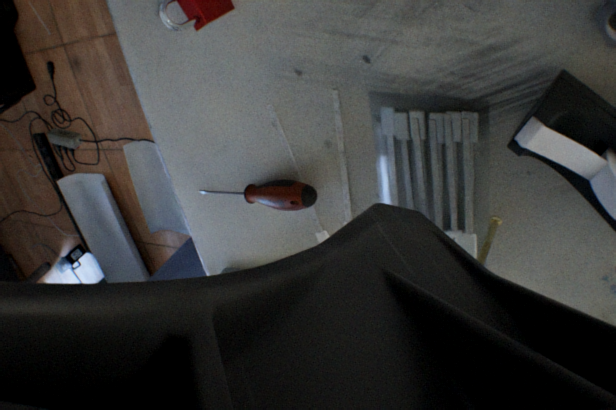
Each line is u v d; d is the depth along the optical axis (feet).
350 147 1.546
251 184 1.765
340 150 1.555
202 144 1.799
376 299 0.269
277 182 1.665
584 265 1.392
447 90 1.324
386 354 0.231
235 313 0.172
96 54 5.679
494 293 0.314
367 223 0.340
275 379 0.193
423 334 0.254
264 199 1.686
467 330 0.230
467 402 0.218
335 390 0.200
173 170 1.932
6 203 8.567
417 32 1.279
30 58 6.254
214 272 2.140
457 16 1.212
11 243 9.309
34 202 8.029
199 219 2.009
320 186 1.669
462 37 1.234
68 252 8.312
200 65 1.628
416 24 1.269
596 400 0.164
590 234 1.337
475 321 0.231
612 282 1.374
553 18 1.108
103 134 6.330
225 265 2.084
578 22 1.084
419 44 1.293
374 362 0.223
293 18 1.407
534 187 1.349
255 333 0.200
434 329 0.249
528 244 1.444
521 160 1.328
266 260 1.961
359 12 1.318
